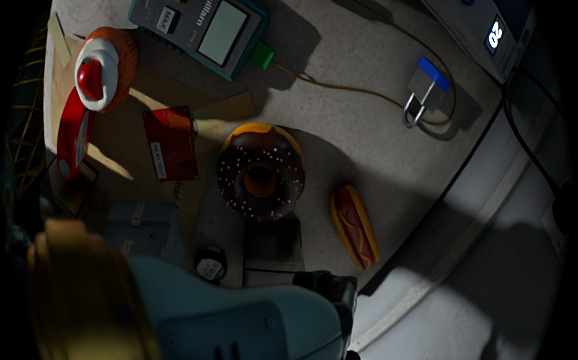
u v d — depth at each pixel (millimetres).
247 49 229
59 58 214
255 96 281
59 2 175
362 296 508
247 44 225
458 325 289
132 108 271
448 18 188
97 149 292
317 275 160
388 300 440
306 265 436
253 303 77
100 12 202
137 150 301
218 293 76
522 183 246
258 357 70
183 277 72
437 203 400
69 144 220
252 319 74
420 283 368
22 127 443
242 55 231
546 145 209
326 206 369
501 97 283
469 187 342
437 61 262
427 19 235
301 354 79
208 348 63
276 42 251
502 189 267
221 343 65
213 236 388
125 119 276
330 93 284
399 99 289
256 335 72
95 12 200
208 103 279
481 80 271
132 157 305
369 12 236
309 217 378
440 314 327
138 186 330
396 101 290
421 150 329
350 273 458
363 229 361
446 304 323
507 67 178
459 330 284
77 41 211
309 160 328
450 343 290
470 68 263
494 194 280
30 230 1448
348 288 127
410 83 272
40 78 337
